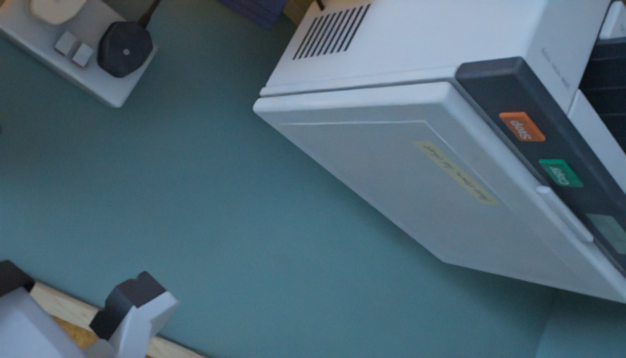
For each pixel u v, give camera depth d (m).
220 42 0.740
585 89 0.526
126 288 0.168
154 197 0.697
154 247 0.700
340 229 0.879
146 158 0.688
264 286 0.800
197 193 0.731
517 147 0.492
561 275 0.671
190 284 0.732
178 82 0.708
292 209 0.822
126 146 0.673
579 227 0.549
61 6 0.569
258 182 0.786
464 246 0.743
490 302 1.121
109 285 0.669
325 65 0.588
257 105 0.647
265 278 0.800
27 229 0.613
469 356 1.089
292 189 0.821
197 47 0.721
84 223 0.649
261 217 0.791
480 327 1.106
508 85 0.417
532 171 0.523
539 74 0.420
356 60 0.551
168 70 0.700
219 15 0.737
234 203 0.764
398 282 0.962
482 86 0.433
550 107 0.427
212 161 0.742
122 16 0.663
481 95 0.445
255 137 0.779
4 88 0.593
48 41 0.585
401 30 0.525
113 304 0.167
